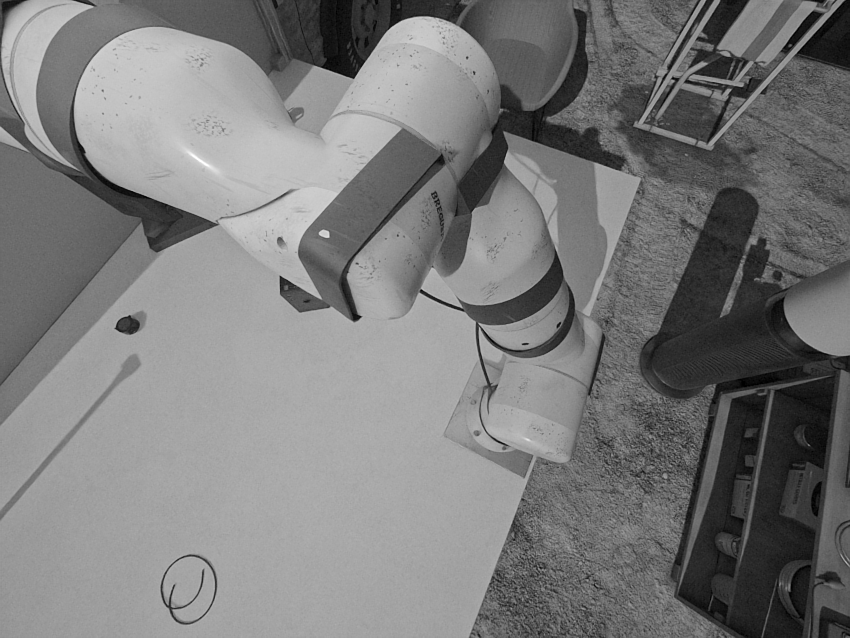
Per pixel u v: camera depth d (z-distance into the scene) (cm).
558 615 149.2
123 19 20.0
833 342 100.3
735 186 215.1
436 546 79.8
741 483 153.7
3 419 92.2
